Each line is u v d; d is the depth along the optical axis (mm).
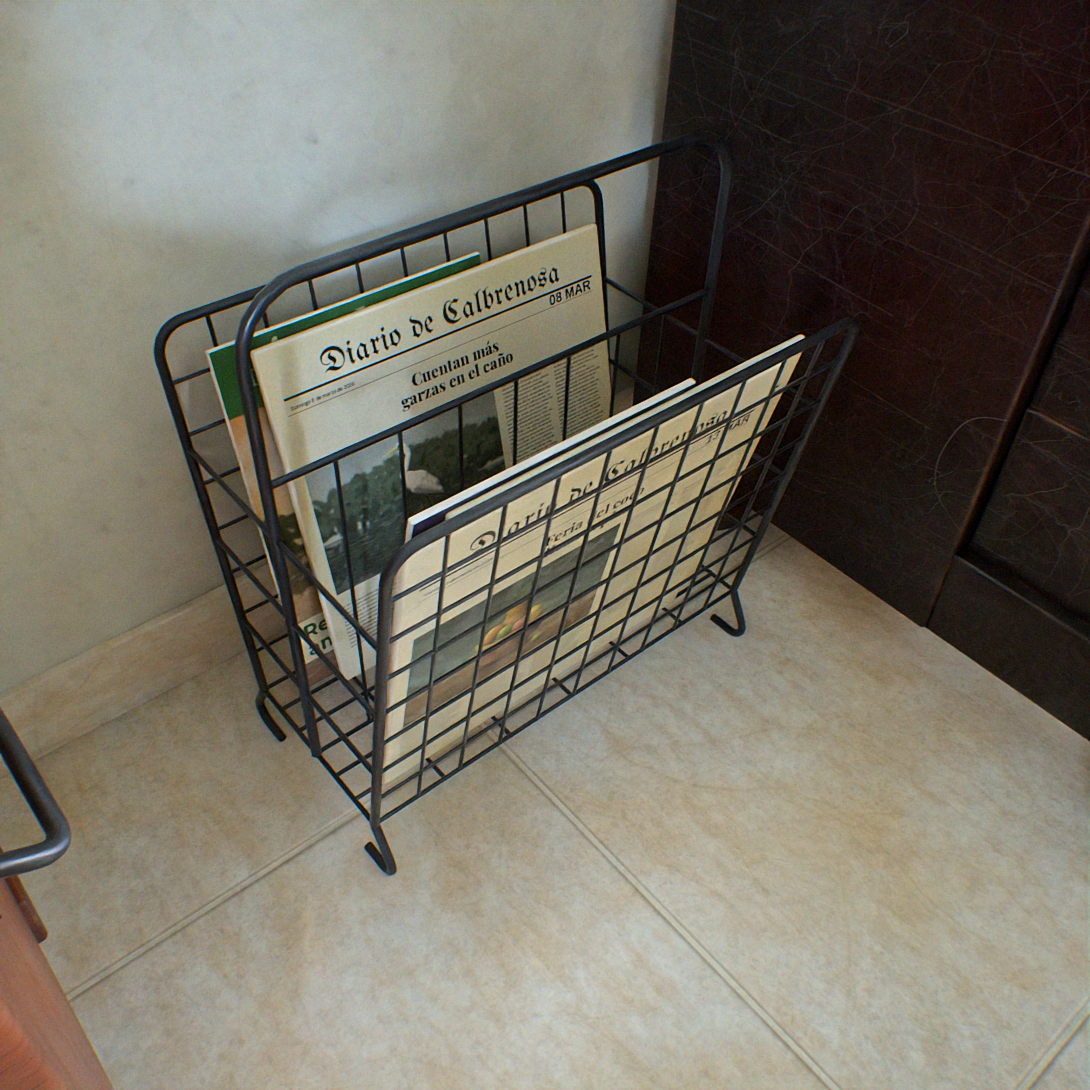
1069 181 609
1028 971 717
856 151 708
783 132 747
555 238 785
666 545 725
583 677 890
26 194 591
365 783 808
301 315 758
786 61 720
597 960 713
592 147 854
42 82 566
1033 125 611
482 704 759
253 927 722
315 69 663
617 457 613
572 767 825
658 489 654
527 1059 665
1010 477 743
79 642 790
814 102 717
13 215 593
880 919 741
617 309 988
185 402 735
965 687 895
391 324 719
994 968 718
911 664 912
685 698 877
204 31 606
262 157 672
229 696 864
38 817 445
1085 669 746
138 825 776
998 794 819
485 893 746
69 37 562
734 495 956
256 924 724
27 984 391
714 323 882
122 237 641
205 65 617
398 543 793
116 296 659
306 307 757
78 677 796
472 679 711
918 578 828
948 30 626
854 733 857
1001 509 760
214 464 781
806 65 710
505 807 797
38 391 660
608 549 666
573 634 779
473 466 812
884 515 827
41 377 656
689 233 860
